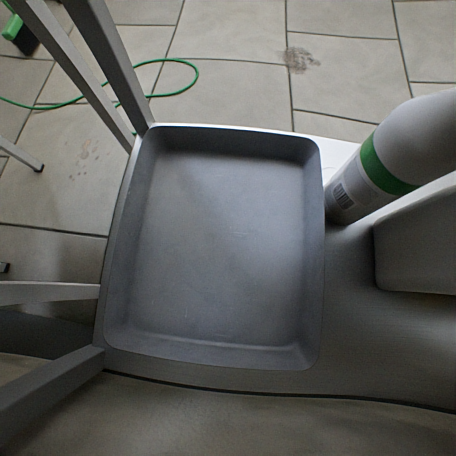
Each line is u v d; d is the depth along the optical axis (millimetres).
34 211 702
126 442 201
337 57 896
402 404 322
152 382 339
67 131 798
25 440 195
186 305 327
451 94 150
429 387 285
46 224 687
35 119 824
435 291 222
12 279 635
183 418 250
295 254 345
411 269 247
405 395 283
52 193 720
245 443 216
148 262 345
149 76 868
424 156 164
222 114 792
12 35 853
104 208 698
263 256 345
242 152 390
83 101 841
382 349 301
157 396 295
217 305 326
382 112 800
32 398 182
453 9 971
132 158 402
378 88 839
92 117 812
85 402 253
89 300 616
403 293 324
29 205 709
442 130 152
